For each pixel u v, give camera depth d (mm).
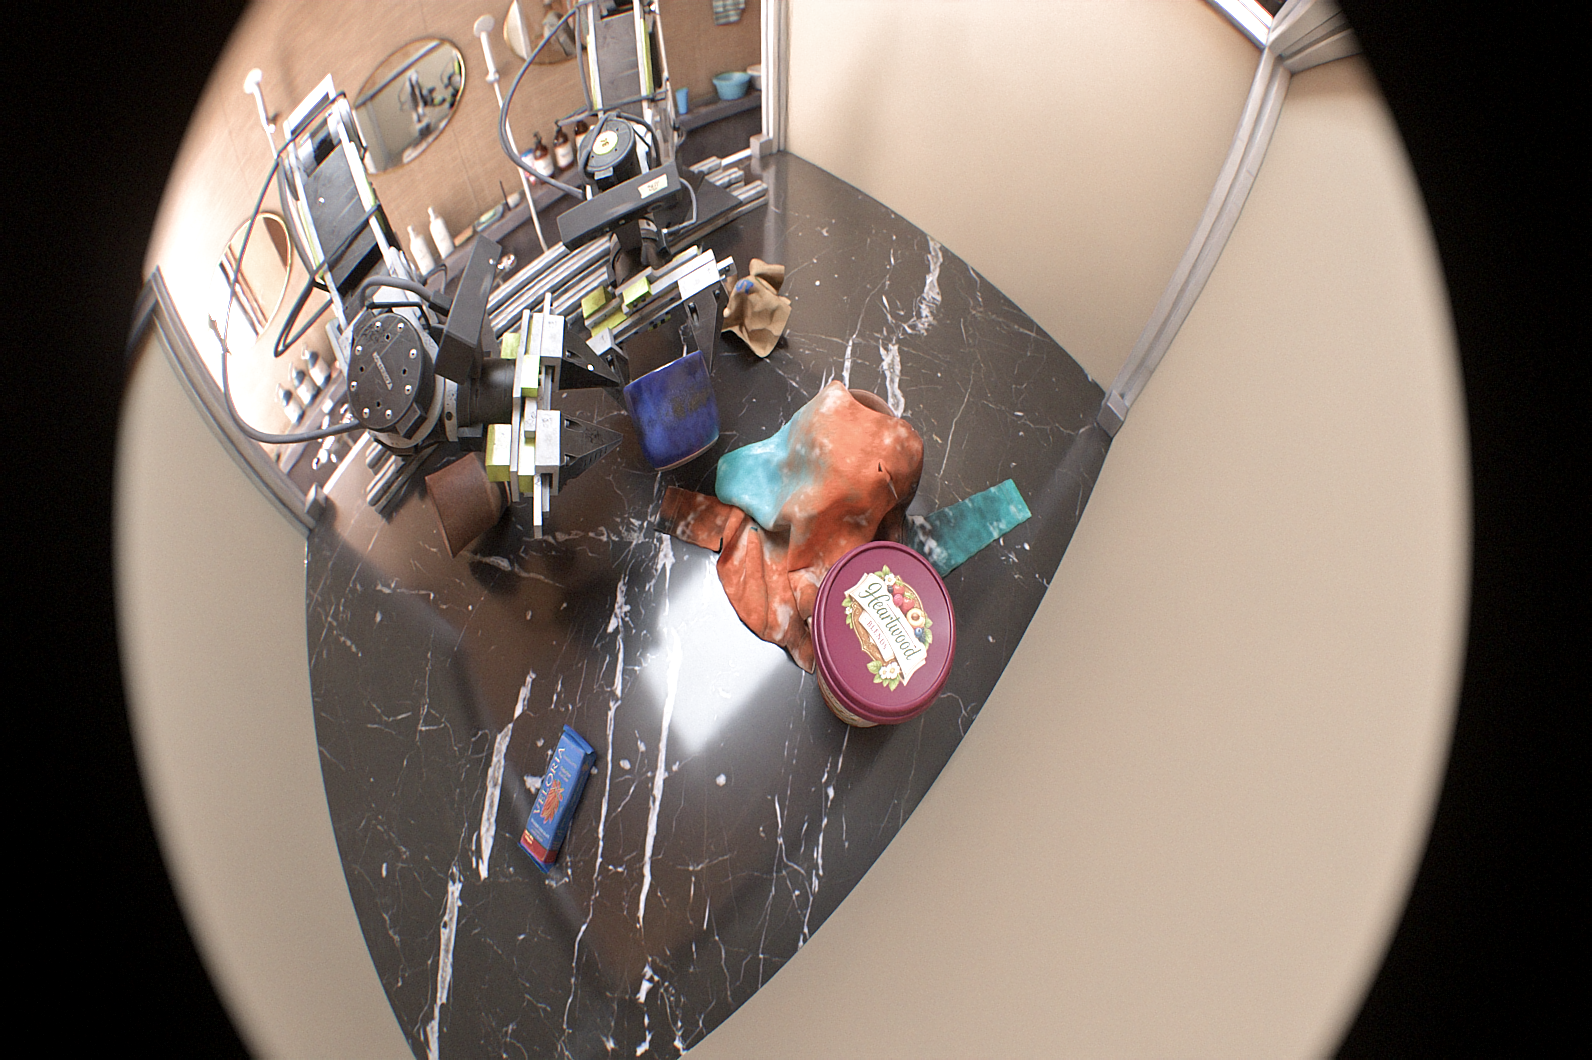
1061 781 155
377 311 186
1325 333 61
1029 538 453
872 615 298
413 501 454
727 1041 217
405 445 213
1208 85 191
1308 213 74
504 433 269
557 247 637
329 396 949
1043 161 458
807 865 321
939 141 575
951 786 298
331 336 160
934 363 559
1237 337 173
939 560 436
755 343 556
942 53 469
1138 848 82
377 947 210
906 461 379
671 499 459
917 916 184
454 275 1233
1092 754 144
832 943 248
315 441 979
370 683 345
